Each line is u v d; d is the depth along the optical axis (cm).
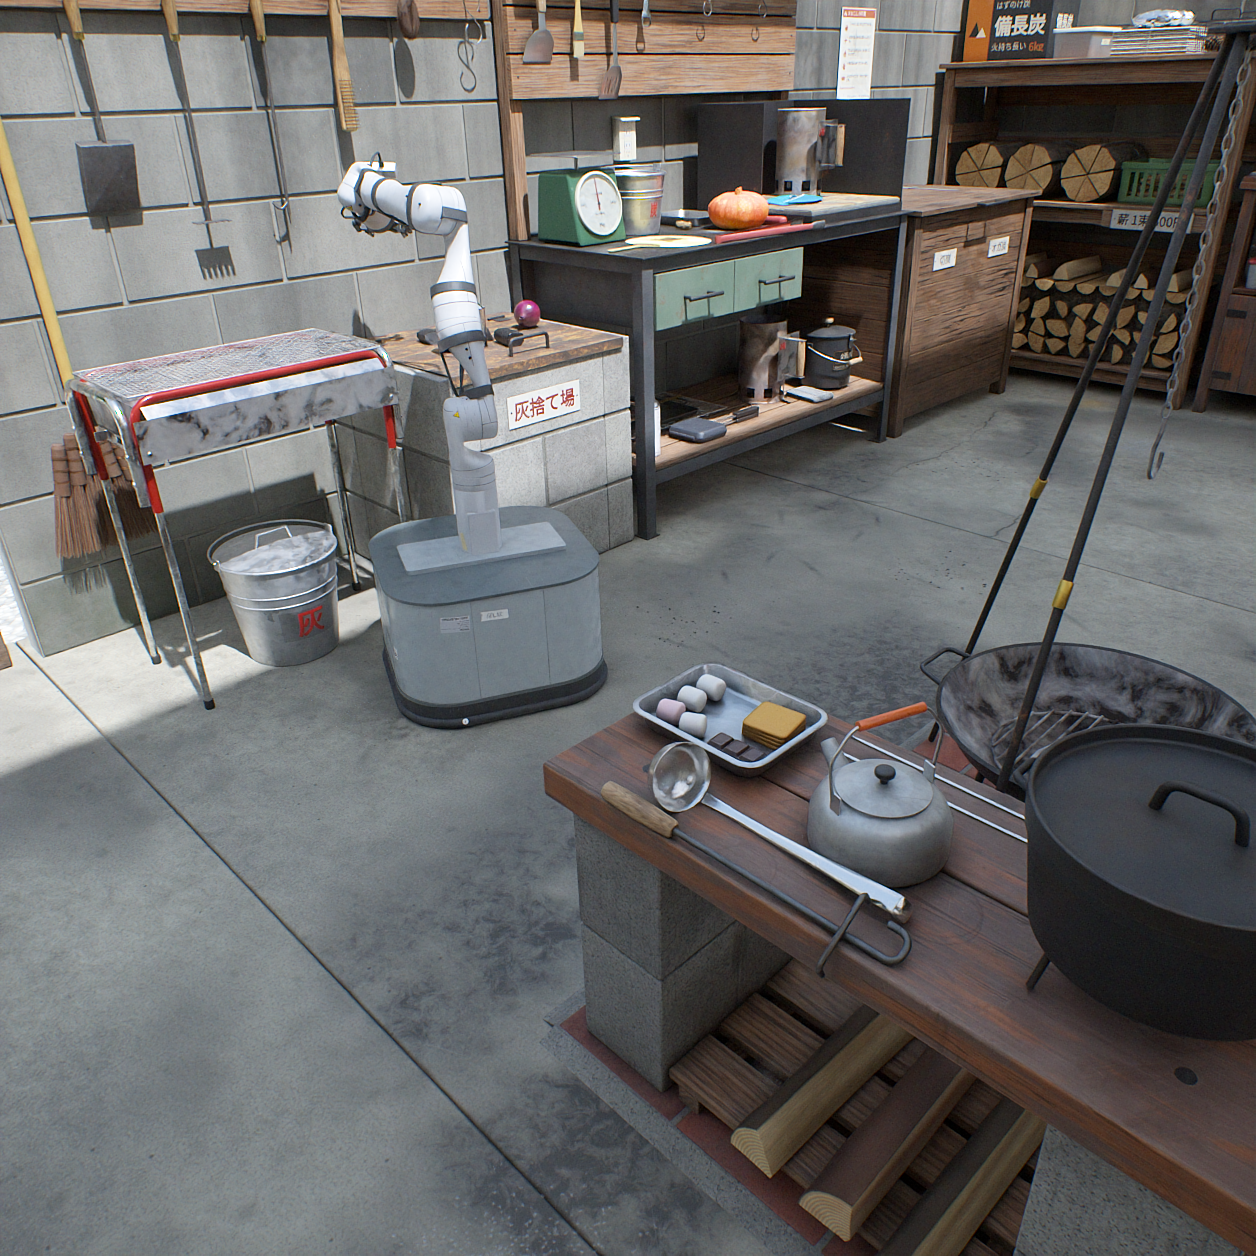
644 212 298.7
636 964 126.9
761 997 142.0
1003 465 351.2
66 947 161.3
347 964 156.7
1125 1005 79.8
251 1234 119.8
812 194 347.7
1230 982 73.9
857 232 325.9
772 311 394.1
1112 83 380.0
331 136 253.7
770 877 103.4
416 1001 149.9
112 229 225.9
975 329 398.8
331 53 247.2
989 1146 115.2
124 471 239.5
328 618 240.3
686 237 294.2
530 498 266.2
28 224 209.2
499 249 300.1
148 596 258.7
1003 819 110.6
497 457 253.9
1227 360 384.7
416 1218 121.0
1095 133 428.9
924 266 358.2
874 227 331.6
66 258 221.5
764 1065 133.7
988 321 404.2
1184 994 76.0
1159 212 126.6
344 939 161.3
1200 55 355.4
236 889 172.2
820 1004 140.6
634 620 255.7
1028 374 458.2
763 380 344.5
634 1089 134.6
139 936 163.0
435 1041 143.5
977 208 370.7
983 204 361.8
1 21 200.3
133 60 218.3
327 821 187.7
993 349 414.8
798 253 307.2
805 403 347.4
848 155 348.7
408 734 212.6
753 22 331.4
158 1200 123.7
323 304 266.5
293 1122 132.7
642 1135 129.8
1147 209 386.3
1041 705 170.2
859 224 325.3
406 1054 142.0
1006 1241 111.5
